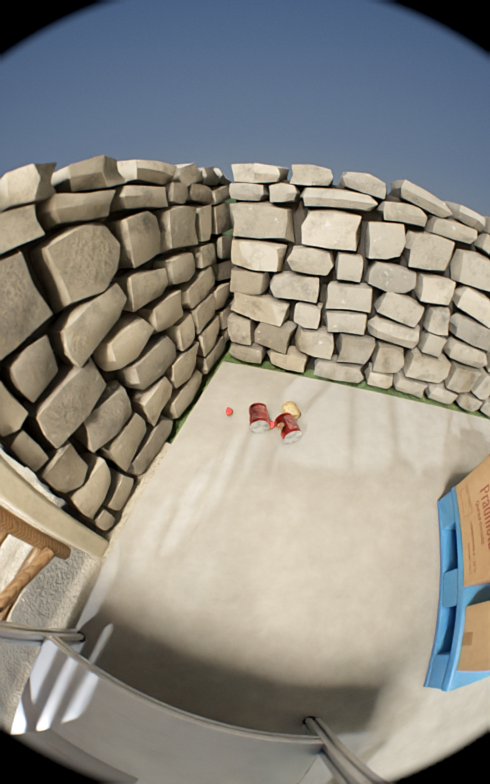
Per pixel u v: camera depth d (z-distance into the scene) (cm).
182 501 88.4
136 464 87.7
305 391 134.0
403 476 93.6
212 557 73.1
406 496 86.4
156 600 60.2
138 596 60.4
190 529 80.3
